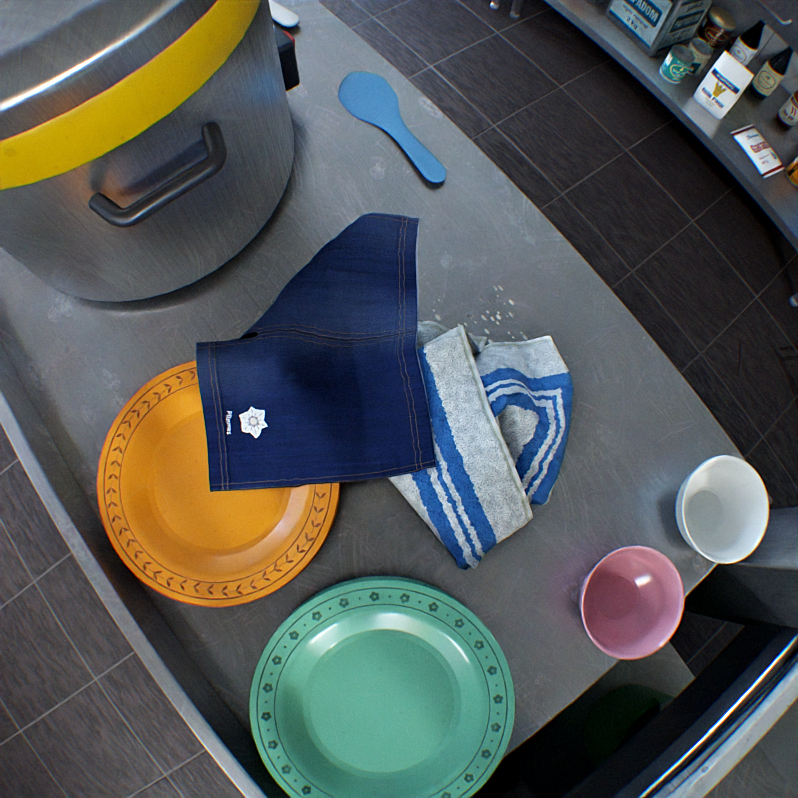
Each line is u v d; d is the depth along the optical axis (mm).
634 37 1459
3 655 1297
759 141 1373
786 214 1353
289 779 484
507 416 582
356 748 506
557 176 1589
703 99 1408
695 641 1302
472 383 582
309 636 518
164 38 339
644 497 601
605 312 648
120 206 458
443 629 519
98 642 1311
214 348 581
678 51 1363
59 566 1352
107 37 309
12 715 1260
